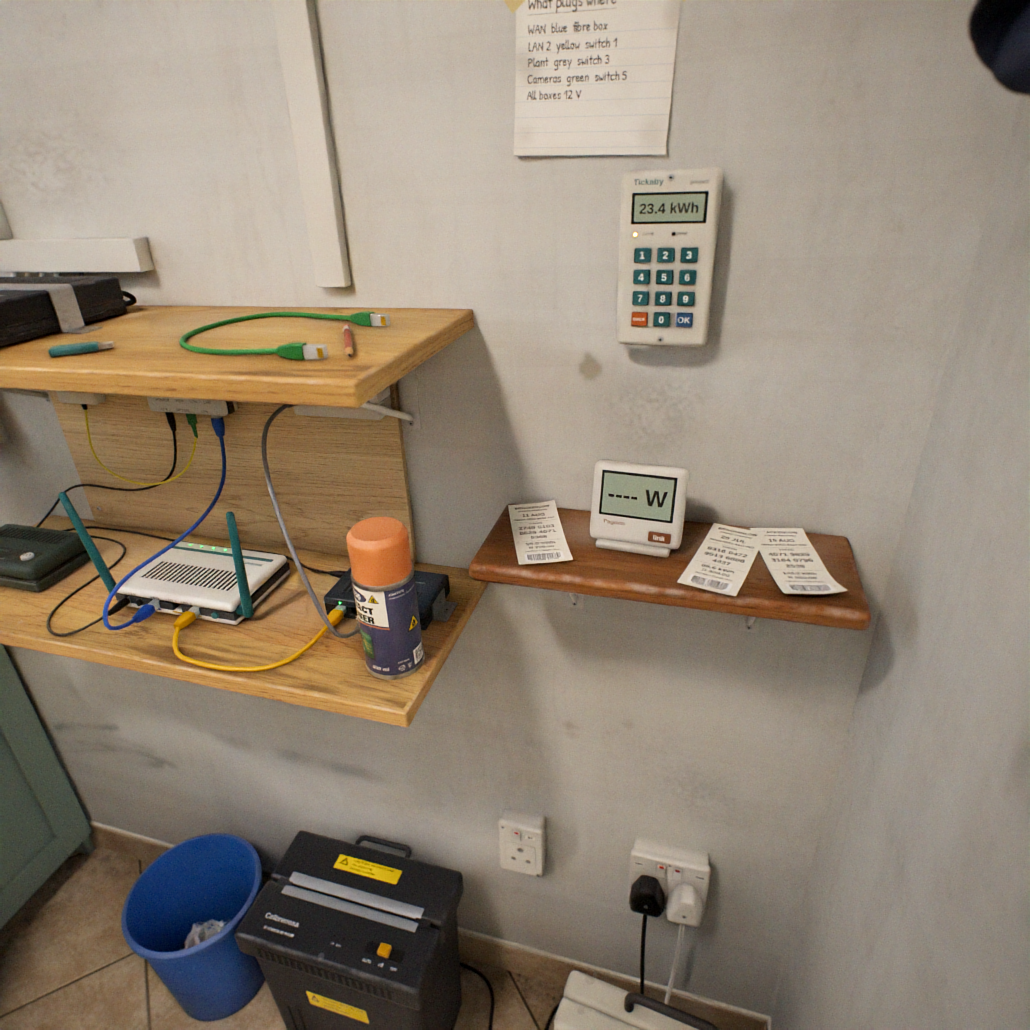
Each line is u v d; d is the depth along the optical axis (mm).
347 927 1089
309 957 1052
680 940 1092
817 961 911
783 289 667
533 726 1041
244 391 558
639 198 639
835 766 910
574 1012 970
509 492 864
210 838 1360
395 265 772
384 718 708
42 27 765
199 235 827
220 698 1245
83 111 797
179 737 1345
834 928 843
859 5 555
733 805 996
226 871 1395
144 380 584
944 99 567
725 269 674
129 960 1413
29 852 1463
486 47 646
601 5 604
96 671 1325
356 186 743
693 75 609
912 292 636
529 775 1094
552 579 713
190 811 1465
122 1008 1333
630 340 703
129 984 1371
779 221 641
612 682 956
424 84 677
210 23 710
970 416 581
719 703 919
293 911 1117
